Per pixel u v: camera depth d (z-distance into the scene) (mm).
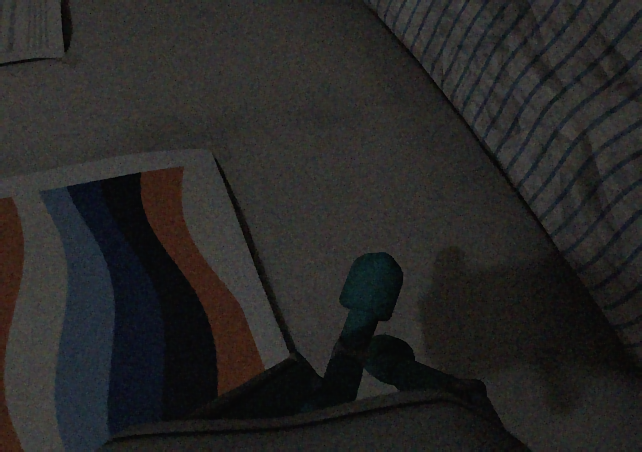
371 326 156
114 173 327
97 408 233
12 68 359
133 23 452
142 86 400
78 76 380
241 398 70
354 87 510
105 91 381
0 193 284
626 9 266
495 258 421
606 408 358
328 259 356
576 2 299
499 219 458
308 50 525
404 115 510
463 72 423
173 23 473
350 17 615
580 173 338
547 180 365
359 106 490
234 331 288
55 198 298
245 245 328
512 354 360
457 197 455
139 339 266
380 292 158
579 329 404
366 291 158
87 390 237
